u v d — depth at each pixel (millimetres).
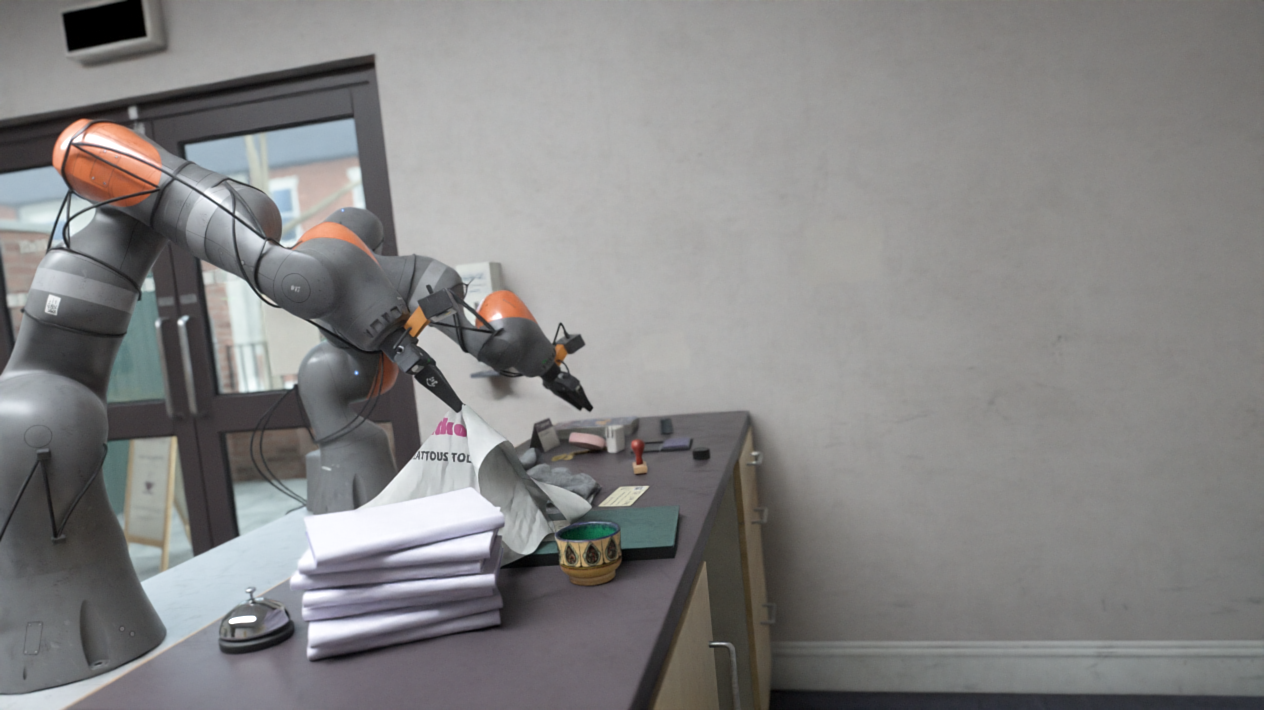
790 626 2491
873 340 2352
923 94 2256
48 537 1143
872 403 2371
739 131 2371
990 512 2333
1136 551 2262
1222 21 2088
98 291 1194
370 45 2584
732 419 2277
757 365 2430
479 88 2523
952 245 2281
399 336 1197
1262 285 2130
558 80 2468
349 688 822
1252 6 2071
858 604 2440
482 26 2501
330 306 1143
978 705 2303
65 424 1142
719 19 2350
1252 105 2093
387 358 1997
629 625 911
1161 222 2165
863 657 2436
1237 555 2209
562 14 2445
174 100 2836
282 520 2002
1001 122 2222
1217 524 2212
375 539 904
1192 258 2158
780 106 2340
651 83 2410
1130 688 2283
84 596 1171
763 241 2389
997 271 2263
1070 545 2297
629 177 2453
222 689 848
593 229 2493
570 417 2571
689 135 2403
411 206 2611
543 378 1845
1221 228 2137
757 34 2333
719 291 2431
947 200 2271
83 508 1167
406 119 2584
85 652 1164
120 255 1227
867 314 2348
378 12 2567
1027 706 2273
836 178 2328
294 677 861
